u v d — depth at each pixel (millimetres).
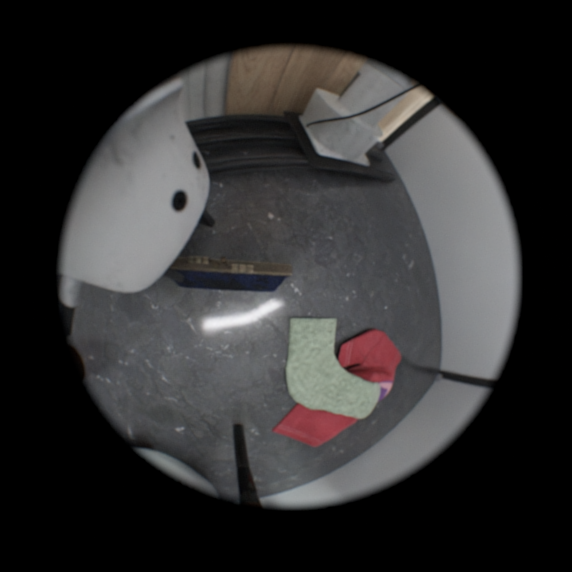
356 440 206
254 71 123
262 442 159
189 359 154
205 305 170
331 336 206
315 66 124
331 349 204
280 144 227
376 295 249
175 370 145
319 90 160
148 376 130
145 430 103
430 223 321
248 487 56
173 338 151
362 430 213
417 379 278
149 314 145
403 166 328
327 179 250
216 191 188
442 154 206
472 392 172
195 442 128
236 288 161
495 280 169
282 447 165
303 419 178
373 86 97
